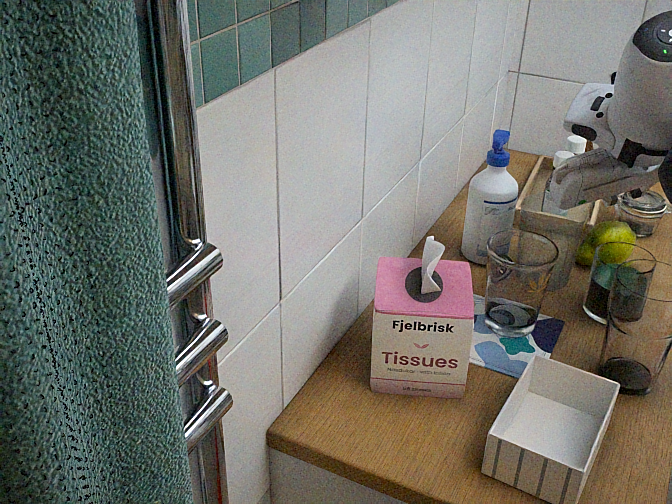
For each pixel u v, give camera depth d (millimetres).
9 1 276
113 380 380
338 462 806
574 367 849
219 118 595
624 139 827
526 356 954
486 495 766
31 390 296
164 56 399
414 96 1001
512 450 753
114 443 399
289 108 695
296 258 794
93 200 333
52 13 288
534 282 929
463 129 1270
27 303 284
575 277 1118
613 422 860
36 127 304
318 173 789
